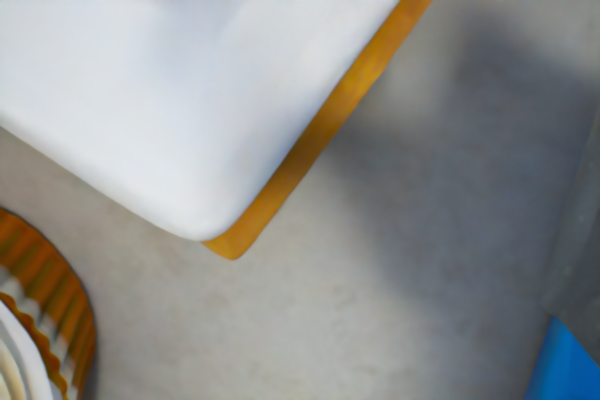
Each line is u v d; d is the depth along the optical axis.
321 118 0.184
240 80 0.184
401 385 0.247
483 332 0.237
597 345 0.072
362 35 0.164
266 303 0.246
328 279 0.240
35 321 0.227
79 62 0.188
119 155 0.184
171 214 0.184
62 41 0.188
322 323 0.245
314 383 0.252
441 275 0.234
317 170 0.230
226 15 0.194
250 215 0.194
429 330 0.240
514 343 0.237
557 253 0.075
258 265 0.242
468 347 0.240
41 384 0.225
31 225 0.250
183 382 0.260
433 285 0.235
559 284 0.075
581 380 0.216
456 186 0.225
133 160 0.184
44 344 0.228
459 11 0.210
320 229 0.235
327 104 0.183
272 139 0.174
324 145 0.186
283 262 0.241
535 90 0.213
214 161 0.183
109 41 0.192
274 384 0.255
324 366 0.250
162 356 0.258
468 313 0.236
